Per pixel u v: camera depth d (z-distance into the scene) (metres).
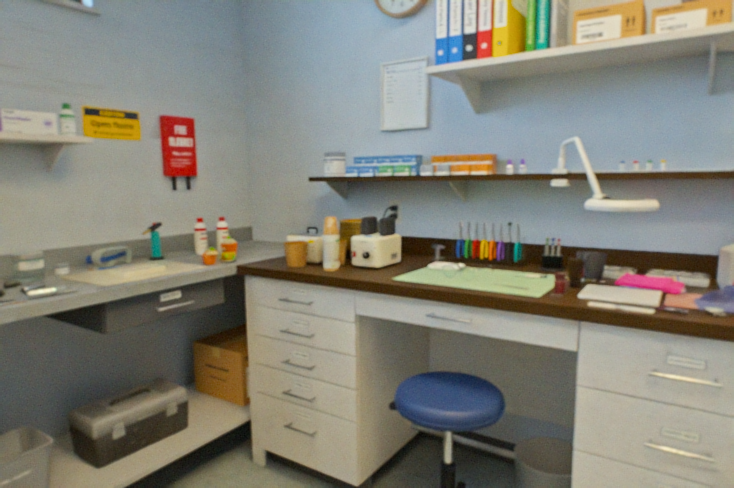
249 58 2.778
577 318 1.348
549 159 1.960
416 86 2.226
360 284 1.736
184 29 2.485
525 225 2.043
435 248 2.129
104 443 1.848
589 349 1.365
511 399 2.134
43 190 2.002
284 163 2.728
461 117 2.139
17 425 1.979
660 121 1.740
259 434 2.164
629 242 1.839
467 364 2.229
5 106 1.874
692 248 1.732
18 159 1.922
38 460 1.625
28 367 1.999
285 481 2.094
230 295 2.845
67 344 2.119
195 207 2.609
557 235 1.978
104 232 2.219
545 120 1.951
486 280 1.687
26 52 1.920
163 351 2.507
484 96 2.073
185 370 2.624
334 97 2.492
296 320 1.959
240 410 2.305
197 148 2.595
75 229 2.115
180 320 2.578
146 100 2.342
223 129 2.726
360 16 2.354
